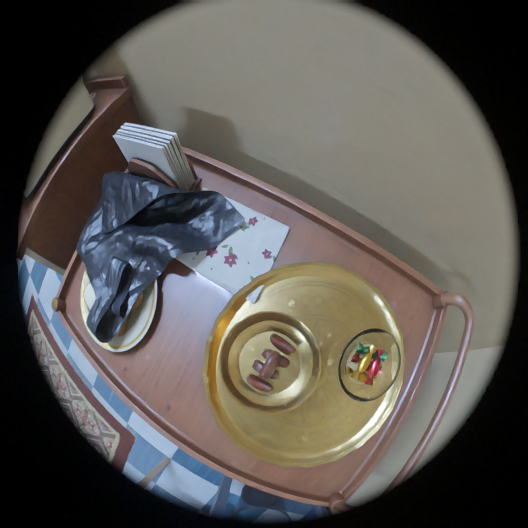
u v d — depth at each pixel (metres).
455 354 0.630
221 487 0.557
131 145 0.300
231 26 0.191
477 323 0.405
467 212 0.233
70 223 0.395
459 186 0.215
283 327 0.320
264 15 0.163
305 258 0.367
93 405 0.833
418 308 0.340
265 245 0.370
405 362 0.311
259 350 0.314
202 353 0.320
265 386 0.283
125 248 0.325
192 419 0.284
